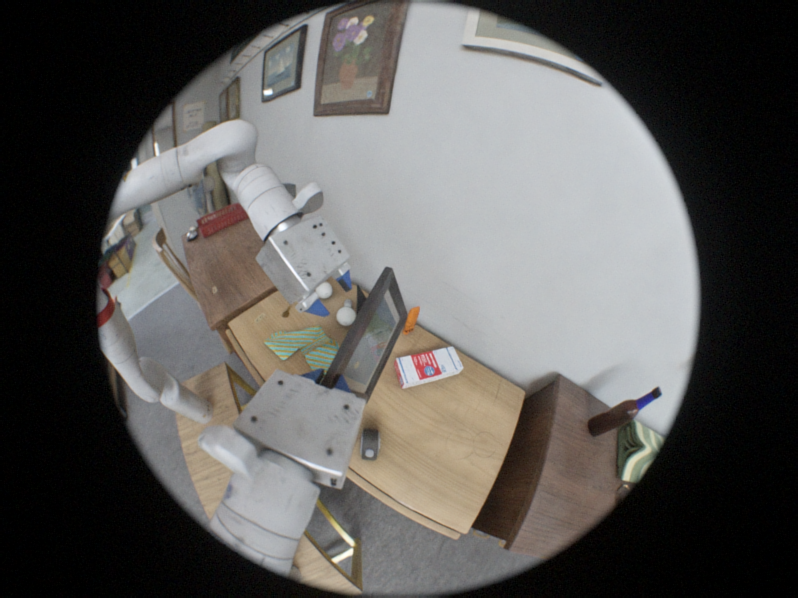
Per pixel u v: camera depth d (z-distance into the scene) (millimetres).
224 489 289
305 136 556
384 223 588
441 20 155
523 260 407
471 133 319
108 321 101
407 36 214
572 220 294
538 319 450
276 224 226
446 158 382
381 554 478
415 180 456
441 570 402
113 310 114
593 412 359
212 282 621
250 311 577
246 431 120
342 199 630
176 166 126
